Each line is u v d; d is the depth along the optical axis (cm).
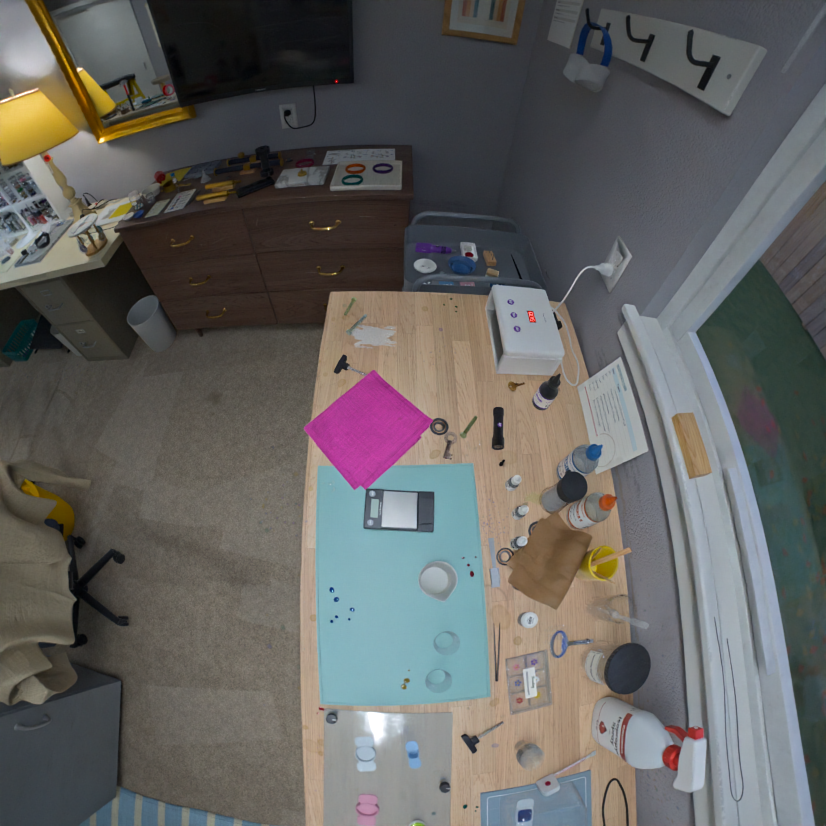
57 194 110.3
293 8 71.0
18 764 40.8
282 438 151.2
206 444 146.8
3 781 35.9
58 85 73.9
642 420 62.4
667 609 47.1
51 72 69.0
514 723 46.5
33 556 63.2
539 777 40.7
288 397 160.8
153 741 81.2
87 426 144.1
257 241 119.6
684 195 43.7
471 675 51.2
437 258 114.8
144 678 93.6
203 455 144.2
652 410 57.6
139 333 152.0
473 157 135.4
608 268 69.3
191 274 128.9
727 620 34.9
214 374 164.2
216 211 103.6
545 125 92.8
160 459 140.9
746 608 34.1
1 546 54.2
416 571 60.5
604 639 54.2
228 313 153.1
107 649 95.9
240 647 107.5
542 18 76.2
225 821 69.8
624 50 45.1
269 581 122.2
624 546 64.4
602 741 40.5
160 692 92.1
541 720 46.6
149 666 96.5
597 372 80.6
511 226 140.0
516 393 79.4
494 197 154.4
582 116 70.1
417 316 88.1
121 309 154.3
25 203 103.4
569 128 78.2
